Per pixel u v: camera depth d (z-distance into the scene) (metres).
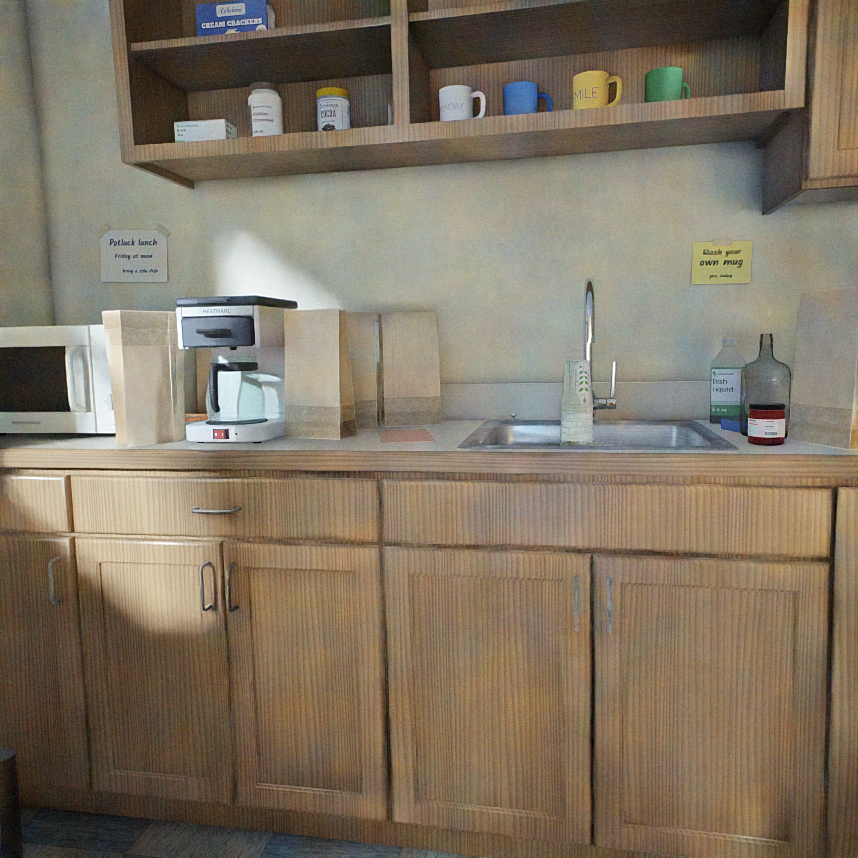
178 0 2.025
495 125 1.606
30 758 1.709
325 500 1.485
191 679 1.603
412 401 1.879
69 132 2.155
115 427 1.612
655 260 1.874
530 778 1.474
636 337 1.904
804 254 1.805
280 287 2.082
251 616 1.557
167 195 2.117
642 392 1.898
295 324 1.656
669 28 1.713
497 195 1.933
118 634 1.626
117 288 2.182
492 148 1.805
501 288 1.959
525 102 1.668
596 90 1.616
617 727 1.419
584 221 1.897
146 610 1.605
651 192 1.857
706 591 1.363
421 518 1.451
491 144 1.769
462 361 2.002
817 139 1.468
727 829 1.406
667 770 1.416
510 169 1.919
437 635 1.478
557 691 1.442
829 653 1.346
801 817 1.369
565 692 1.431
